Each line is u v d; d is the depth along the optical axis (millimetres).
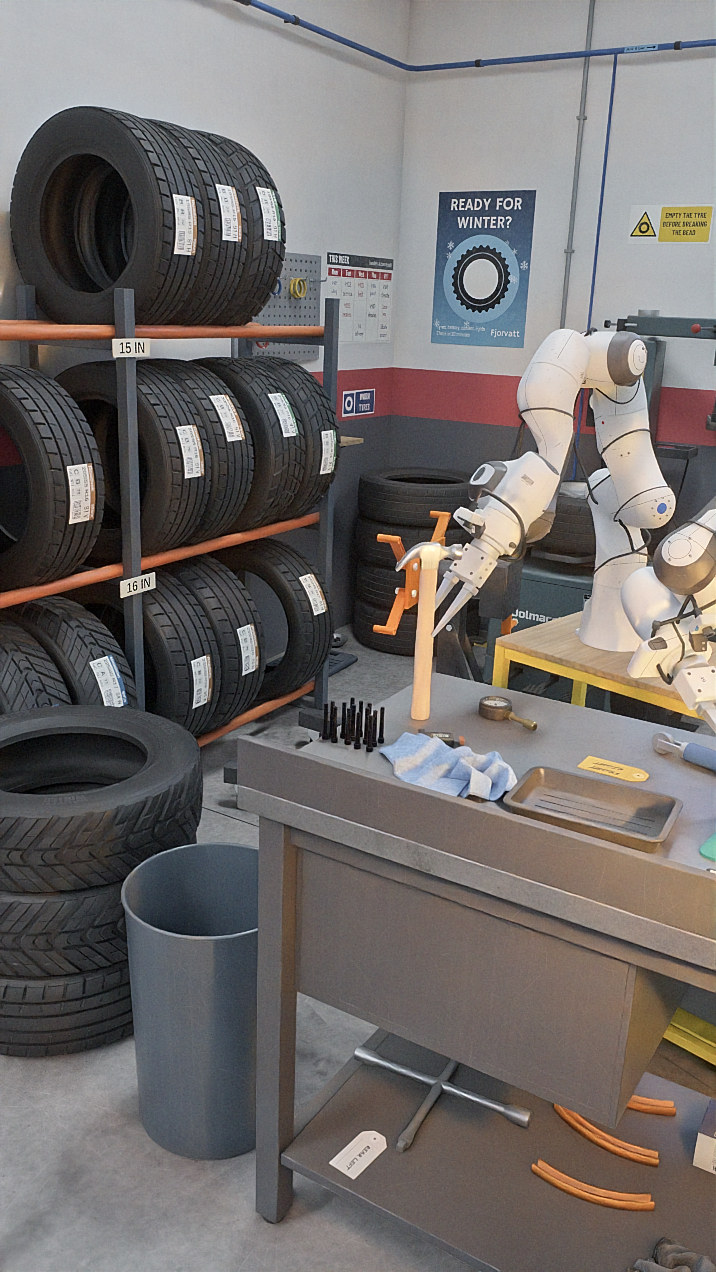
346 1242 1867
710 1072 2322
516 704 2005
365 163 4801
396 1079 2025
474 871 1432
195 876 2186
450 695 2038
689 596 1594
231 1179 1991
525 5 4596
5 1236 1853
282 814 1595
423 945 1595
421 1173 1807
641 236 4569
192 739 2504
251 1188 1973
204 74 3815
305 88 4327
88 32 3339
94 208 3276
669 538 1594
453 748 1794
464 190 4941
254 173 3235
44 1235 1858
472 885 1439
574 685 2672
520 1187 1786
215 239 3057
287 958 1731
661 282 4573
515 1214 1733
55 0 3211
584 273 4739
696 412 4627
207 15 3771
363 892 1633
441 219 5034
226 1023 1928
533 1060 1538
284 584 3887
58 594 3466
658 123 4426
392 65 4837
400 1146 1840
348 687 4567
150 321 3084
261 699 4098
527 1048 1538
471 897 1500
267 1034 1775
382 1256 1842
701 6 4237
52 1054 2272
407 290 5219
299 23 4124
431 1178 1798
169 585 3409
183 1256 1828
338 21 4430
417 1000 1628
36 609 3086
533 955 1493
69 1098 2176
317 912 1695
